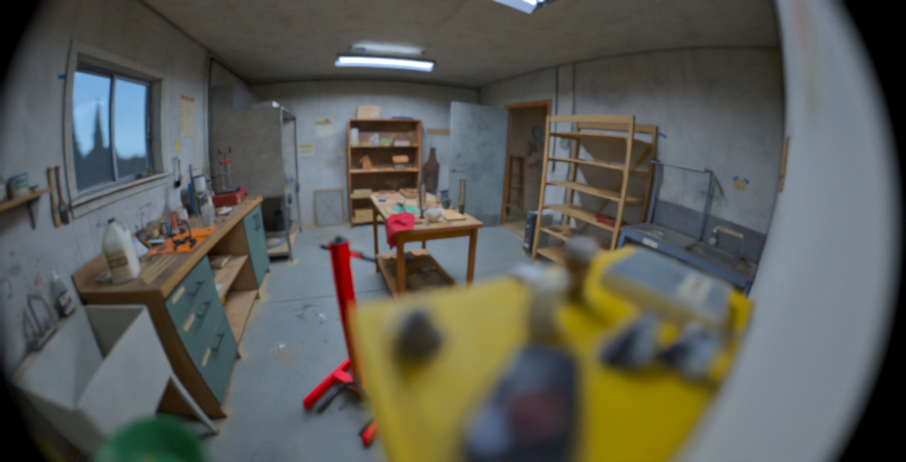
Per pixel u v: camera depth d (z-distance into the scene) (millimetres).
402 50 2833
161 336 737
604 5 1282
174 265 894
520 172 5713
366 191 4374
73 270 444
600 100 2484
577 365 298
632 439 188
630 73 2040
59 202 363
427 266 2537
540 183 6064
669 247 1536
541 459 158
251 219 2154
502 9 1687
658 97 1829
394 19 1952
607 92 2370
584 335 379
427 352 338
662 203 1995
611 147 2479
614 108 2338
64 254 392
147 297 666
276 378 1363
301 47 2374
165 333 745
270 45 2123
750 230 1187
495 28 2087
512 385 264
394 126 4456
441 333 371
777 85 730
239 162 2425
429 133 4717
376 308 461
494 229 4535
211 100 2065
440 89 4543
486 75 3921
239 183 2490
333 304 2263
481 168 4254
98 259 636
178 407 825
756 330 196
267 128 2450
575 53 2386
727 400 140
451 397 278
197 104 1787
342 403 1285
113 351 368
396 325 338
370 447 1033
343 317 1168
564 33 1942
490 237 4143
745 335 267
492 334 394
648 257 571
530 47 2468
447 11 1801
